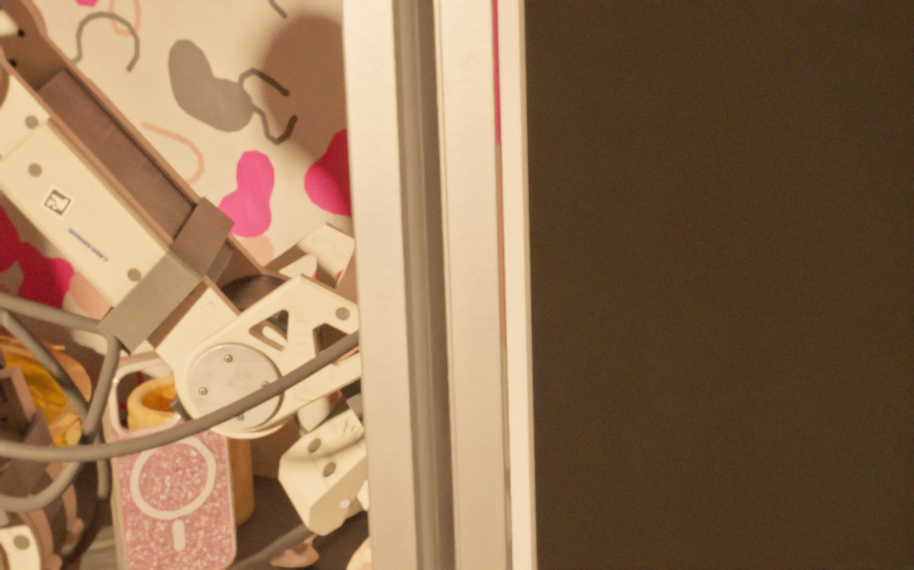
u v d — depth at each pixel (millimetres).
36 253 1393
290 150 1268
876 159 735
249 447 1296
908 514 865
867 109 714
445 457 491
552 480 482
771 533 667
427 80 458
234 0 1250
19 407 962
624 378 519
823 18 647
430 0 451
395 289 470
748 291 609
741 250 598
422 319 477
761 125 600
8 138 854
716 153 565
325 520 895
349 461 887
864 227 731
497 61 439
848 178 702
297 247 927
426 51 456
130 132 908
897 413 820
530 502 473
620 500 528
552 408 476
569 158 467
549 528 484
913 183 795
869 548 804
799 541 702
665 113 522
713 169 564
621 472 526
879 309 769
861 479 777
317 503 887
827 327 701
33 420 970
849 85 687
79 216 858
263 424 881
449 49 443
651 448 545
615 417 517
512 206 449
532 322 459
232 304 877
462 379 470
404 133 457
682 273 551
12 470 916
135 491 1193
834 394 722
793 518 691
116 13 1295
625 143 499
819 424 707
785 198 633
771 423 651
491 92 442
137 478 1191
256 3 1244
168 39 1283
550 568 488
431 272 475
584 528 506
